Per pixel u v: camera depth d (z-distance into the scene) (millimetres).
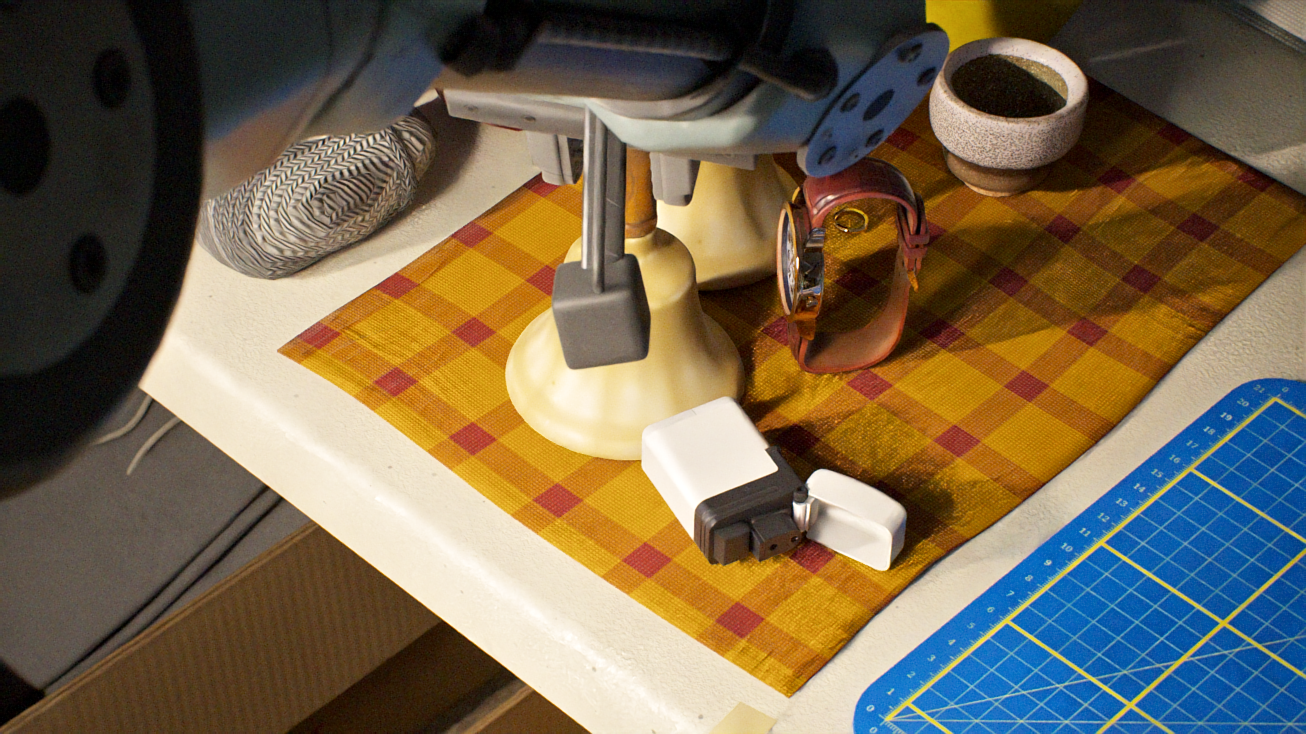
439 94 1193
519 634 1034
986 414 1097
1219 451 1087
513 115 952
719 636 1016
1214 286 1152
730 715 993
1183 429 1094
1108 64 1249
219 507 1863
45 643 1785
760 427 1088
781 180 1155
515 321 1121
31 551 1829
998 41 1180
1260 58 1257
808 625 1021
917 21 803
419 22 593
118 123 489
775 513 1033
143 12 495
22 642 1781
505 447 1074
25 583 1811
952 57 1171
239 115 538
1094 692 1004
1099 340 1128
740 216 1133
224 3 529
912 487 1069
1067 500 1070
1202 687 1008
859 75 782
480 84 673
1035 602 1031
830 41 757
